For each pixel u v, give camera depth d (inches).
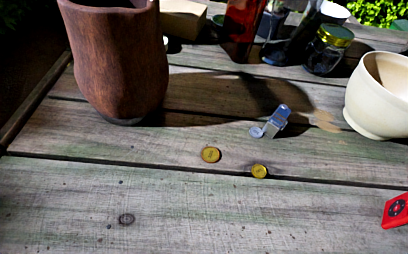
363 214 11.69
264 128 14.05
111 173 11.28
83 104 13.95
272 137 14.07
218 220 10.49
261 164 12.83
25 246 8.83
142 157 12.08
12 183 10.32
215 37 21.76
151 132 13.25
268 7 21.68
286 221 10.89
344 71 20.84
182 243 9.65
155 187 11.12
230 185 11.74
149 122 13.72
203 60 18.89
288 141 14.25
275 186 12.06
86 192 10.50
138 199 10.62
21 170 10.77
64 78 15.25
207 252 9.55
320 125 15.57
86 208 10.05
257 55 20.60
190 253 9.44
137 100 11.28
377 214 11.79
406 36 28.63
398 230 11.37
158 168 12.34
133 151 12.25
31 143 11.73
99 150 12.00
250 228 10.45
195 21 19.22
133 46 9.33
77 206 10.05
